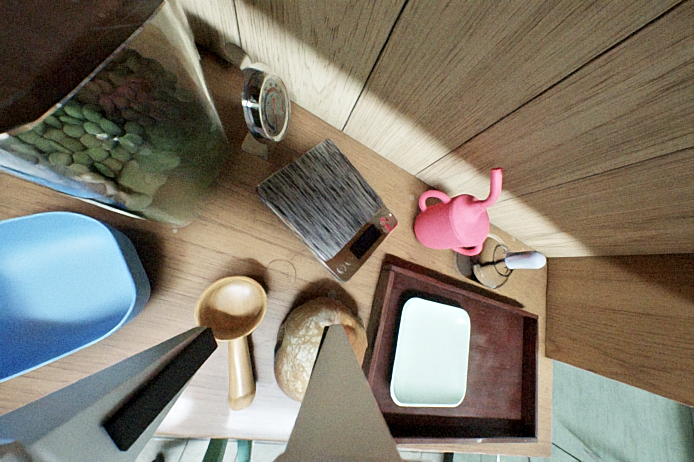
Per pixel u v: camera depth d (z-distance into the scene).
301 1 0.165
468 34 0.152
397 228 0.300
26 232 0.141
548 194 0.277
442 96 0.200
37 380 0.149
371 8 0.156
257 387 0.201
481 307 0.335
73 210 0.170
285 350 0.181
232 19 0.195
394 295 0.272
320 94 0.242
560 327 0.388
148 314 0.178
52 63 0.064
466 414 0.289
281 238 0.233
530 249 0.430
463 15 0.144
